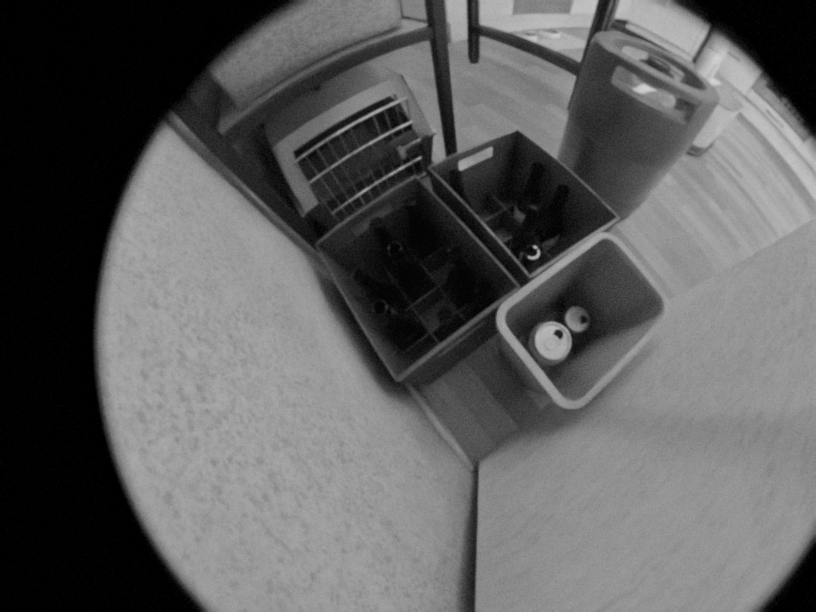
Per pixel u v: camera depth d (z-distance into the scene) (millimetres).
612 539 117
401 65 892
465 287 622
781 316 133
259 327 174
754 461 81
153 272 76
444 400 577
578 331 459
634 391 285
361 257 503
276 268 266
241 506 73
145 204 72
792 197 803
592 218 457
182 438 63
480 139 738
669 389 221
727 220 705
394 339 529
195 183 140
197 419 77
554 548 144
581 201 450
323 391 219
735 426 111
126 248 55
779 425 80
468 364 593
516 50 933
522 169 530
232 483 76
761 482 68
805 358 87
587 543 128
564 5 838
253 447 103
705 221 695
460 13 747
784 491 54
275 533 79
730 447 103
